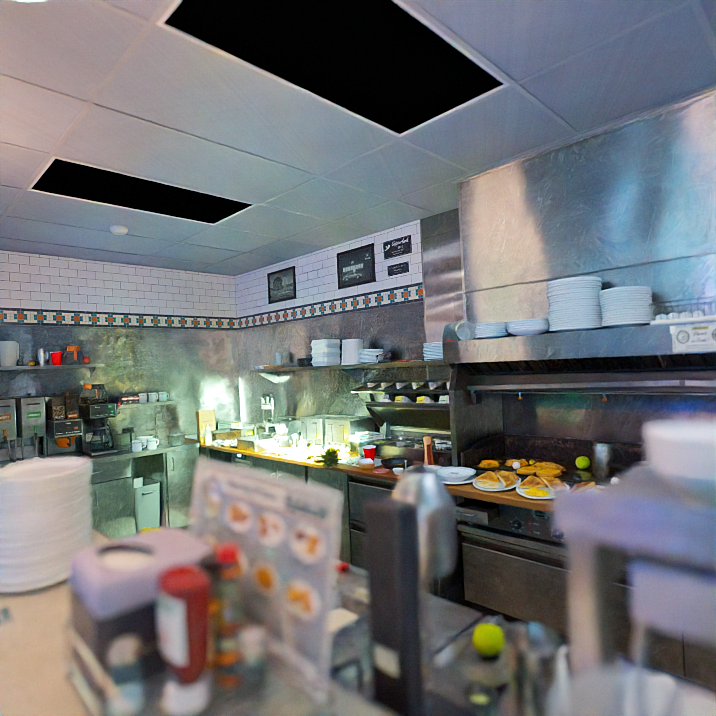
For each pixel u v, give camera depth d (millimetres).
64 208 3294
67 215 3437
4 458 4175
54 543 1140
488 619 1306
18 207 3236
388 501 832
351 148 2580
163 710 703
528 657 862
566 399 3100
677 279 2284
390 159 2740
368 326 4318
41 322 4445
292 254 4908
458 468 2935
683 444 522
